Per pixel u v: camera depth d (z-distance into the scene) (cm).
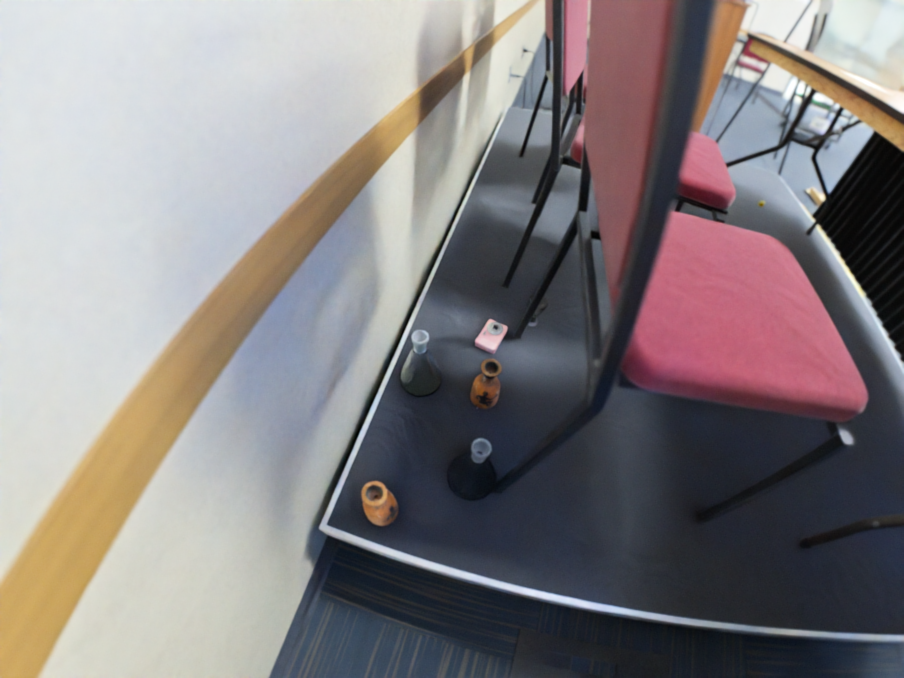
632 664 71.8
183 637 36.4
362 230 67.4
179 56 23.4
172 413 31.4
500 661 74.8
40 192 17.0
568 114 117.8
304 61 38.0
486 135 186.3
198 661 39.6
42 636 18.5
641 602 59.8
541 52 474.5
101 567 24.9
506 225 135.9
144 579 30.0
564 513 72.2
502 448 81.9
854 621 50.6
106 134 20.1
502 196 149.0
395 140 69.5
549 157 130.8
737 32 169.1
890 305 99.2
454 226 135.1
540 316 107.5
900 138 50.6
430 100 83.3
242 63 29.7
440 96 90.1
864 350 99.9
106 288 23.2
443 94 92.2
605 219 38.5
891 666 58.9
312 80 40.7
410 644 77.4
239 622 49.7
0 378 16.5
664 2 16.7
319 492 74.9
